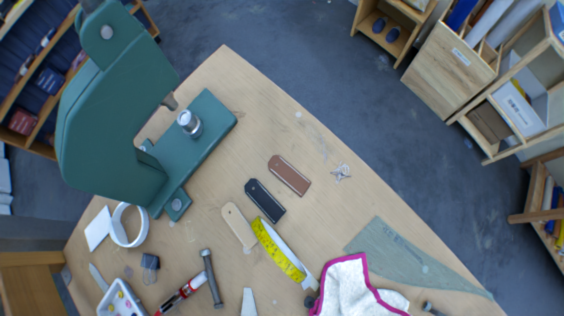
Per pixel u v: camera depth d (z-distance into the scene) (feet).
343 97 4.079
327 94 4.095
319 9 4.798
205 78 1.146
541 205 2.773
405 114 3.993
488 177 3.625
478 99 2.894
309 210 0.953
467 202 3.498
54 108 3.165
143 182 0.784
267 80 1.132
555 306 2.618
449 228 3.380
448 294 0.823
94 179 0.535
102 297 0.809
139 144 1.045
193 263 0.887
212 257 0.896
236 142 1.039
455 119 3.643
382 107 4.028
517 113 2.375
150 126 1.073
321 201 0.963
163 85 0.602
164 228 0.927
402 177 3.655
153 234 0.917
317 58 4.339
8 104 1.916
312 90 4.119
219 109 1.030
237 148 1.031
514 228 3.288
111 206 0.949
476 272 3.112
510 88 2.262
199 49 4.483
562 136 2.399
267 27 4.614
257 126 1.060
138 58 0.463
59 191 3.574
